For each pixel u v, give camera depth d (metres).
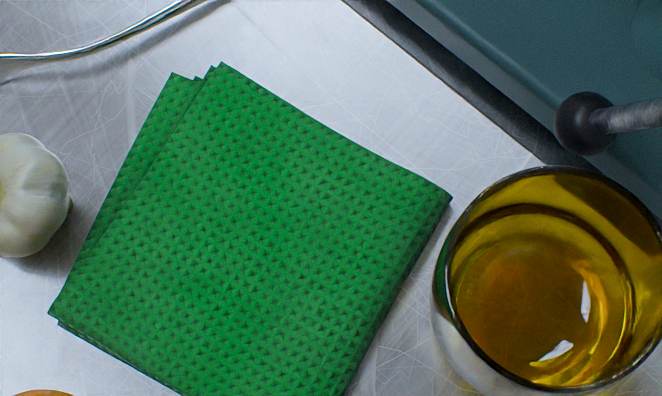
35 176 0.454
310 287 0.471
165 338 0.466
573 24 0.763
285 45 0.508
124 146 0.498
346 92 0.502
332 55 0.506
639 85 0.752
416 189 0.477
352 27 0.509
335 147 0.483
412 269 0.484
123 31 0.496
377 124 0.498
